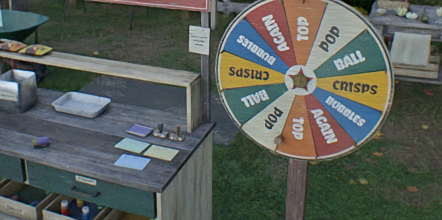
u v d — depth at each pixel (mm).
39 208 2542
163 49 6454
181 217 2384
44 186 2360
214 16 7150
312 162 3936
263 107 2219
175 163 2278
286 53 2129
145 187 2125
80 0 8746
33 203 2609
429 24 4543
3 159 2420
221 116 4702
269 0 2106
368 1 7941
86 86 5356
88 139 2480
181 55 6229
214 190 3602
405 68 5041
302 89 2138
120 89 5284
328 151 2155
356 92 2057
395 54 4627
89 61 2758
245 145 4205
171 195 2251
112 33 7078
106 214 2537
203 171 2611
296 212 2329
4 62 5880
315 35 2068
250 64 2198
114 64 2716
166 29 7255
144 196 2156
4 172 2439
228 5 7822
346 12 2004
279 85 2171
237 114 2272
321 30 2055
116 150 2384
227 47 2219
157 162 2286
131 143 2441
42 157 2314
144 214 2179
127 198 2192
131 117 2707
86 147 2408
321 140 2156
